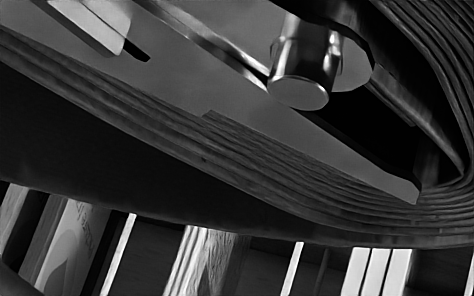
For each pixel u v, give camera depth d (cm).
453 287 184.5
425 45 17.8
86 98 20.9
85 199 24.1
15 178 24.0
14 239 165.9
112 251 193.2
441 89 20.1
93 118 24.8
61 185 24.1
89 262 181.4
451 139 20.1
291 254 190.3
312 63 17.6
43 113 24.7
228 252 171.5
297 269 190.5
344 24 17.8
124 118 21.2
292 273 153.0
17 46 20.1
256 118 19.6
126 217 195.6
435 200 21.7
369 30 18.8
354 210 22.4
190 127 21.4
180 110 21.0
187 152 21.7
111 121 21.1
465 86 18.3
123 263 192.2
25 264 157.0
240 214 24.0
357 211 22.4
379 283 150.5
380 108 21.3
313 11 17.7
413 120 19.5
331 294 188.4
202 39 18.2
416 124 19.6
